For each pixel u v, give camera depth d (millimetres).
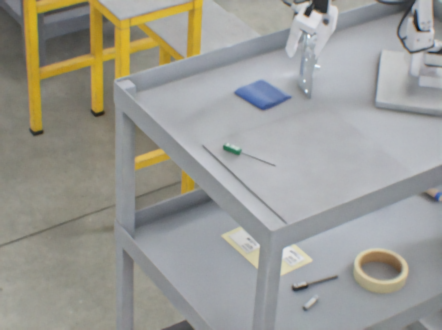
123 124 1992
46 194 3005
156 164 3133
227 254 2140
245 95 2009
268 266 1708
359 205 1750
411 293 2080
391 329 1993
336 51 2157
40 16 3329
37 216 2932
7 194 2997
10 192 3004
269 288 1737
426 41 1982
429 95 2023
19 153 3142
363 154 1892
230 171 1840
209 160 1862
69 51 3579
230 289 2064
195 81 2049
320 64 2117
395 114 1996
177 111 1970
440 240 2203
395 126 1967
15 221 2912
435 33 2229
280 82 2061
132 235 2151
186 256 2130
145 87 2012
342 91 2047
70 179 3061
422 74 2037
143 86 2008
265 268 1716
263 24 3774
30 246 2838
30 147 3167
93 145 3189
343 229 2215
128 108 1944
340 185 1822
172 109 1975
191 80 2051
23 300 2685
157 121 1871
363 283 2080
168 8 2608
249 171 1839
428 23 1964
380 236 2204
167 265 2107
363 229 2218
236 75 2072
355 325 2007
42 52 3400
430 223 2243
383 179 1840
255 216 1689
